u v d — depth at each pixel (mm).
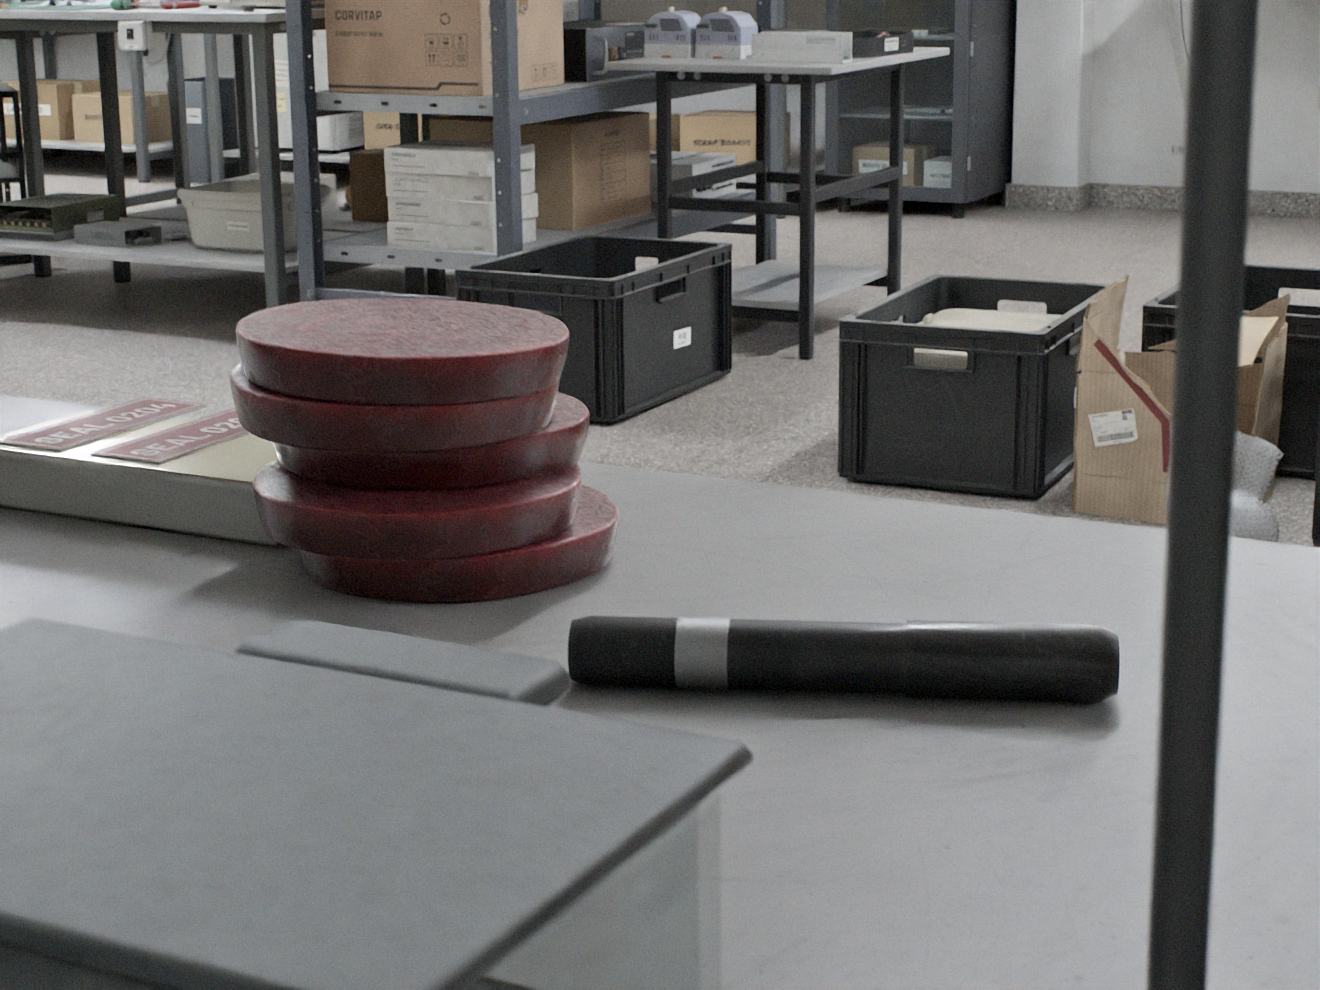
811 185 5369
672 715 498
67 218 6114
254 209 5762
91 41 10221
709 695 511
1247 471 3925
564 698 510
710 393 5111
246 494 633
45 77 10319
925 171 8047
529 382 581
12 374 5418
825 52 5295
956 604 575
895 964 379
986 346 4110
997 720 493
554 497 585
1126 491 4004
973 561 613
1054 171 8102
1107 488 4021
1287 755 470
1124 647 540
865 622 510
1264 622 558
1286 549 621
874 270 5938
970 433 4175
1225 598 214
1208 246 204
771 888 409
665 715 498
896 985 372
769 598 582
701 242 5230
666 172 5538
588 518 610
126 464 656
